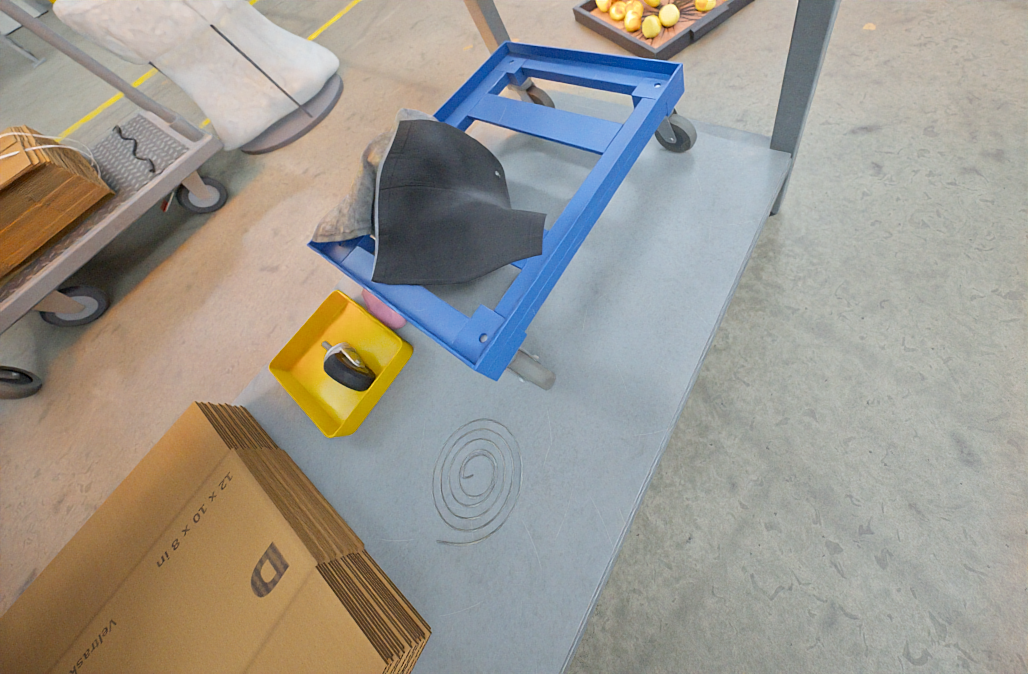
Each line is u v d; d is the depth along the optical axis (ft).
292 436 1.903
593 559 1.358
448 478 1.613
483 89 2.349
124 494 1.689
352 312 2.208
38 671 1.392
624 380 1.650
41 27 3.006
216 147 3.997
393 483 1.664
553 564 1.378
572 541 1.400
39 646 1.438
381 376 1.826
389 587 1.444
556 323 1.869
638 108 1.890
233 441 1.747
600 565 1.344
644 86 1.970
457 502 1.556
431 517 1.557
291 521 1.467
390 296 1.647
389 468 1.703
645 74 2.023
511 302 1.475
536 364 1.545
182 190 4.024
